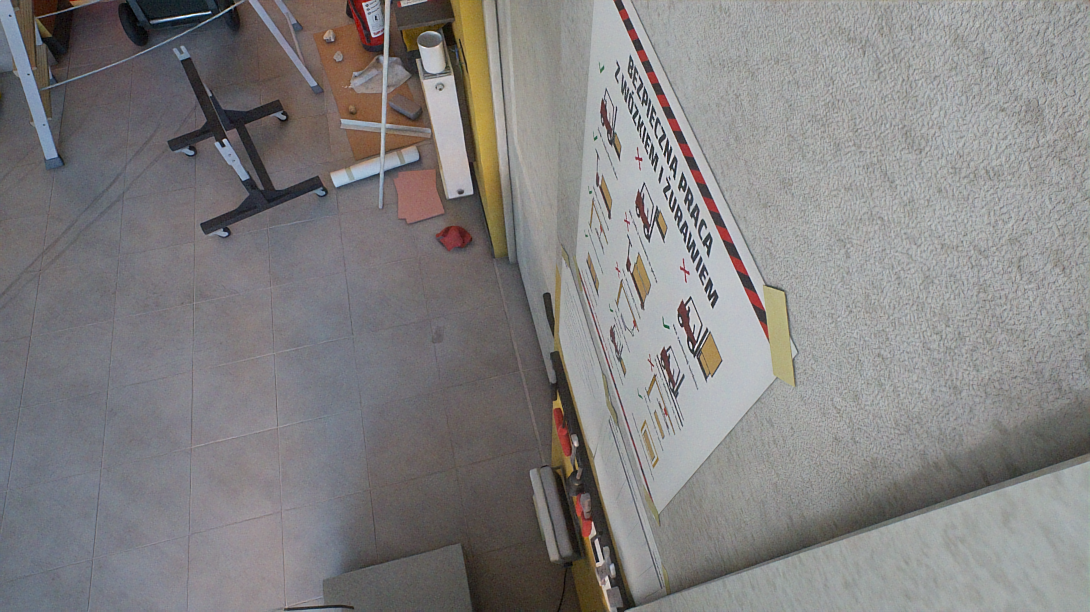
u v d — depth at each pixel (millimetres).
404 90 3145
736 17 252
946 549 179
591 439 925
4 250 2716
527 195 1819
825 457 257
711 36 276
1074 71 127
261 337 2519
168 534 2175
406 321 2549
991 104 147
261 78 3191
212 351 2492
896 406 205
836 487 254
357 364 2463
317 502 2221
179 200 2837
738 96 264
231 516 2201
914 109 170
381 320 2552
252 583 2101
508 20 1487
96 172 2912
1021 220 146
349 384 2425
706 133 302
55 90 3153
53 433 2343
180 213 2804
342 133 3019
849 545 232
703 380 381
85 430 2347
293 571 2117
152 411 2379
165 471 2275
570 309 851
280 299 2599
